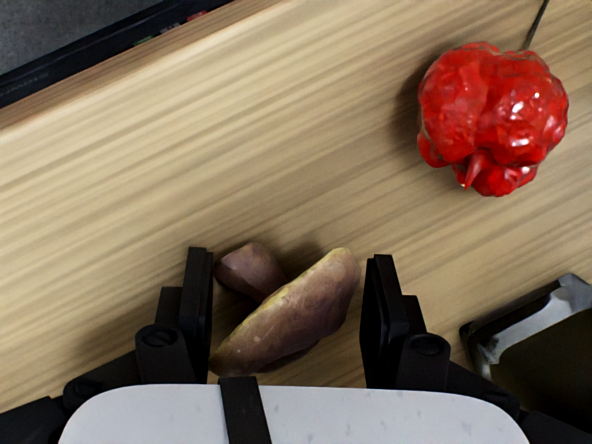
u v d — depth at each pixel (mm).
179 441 175
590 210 318
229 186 271
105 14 960
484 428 187
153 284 276
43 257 261
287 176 276
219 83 257
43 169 251
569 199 314
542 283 325
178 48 253
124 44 883
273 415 184
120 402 188
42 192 253
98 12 957
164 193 265
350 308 302
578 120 302
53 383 278
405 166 287
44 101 256
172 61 251
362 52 267
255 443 172
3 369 271
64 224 259
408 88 277
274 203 278
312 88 267
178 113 257
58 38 954
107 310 274
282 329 243
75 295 269
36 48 951
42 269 262
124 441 175
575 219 318
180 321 228
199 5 907
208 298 244
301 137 272
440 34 273
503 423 190
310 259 290
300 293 241
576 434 210
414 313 250
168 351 217
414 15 268
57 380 278
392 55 271
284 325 243
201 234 274
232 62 256
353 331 307
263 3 260
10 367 272
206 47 252
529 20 281
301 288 241
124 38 902
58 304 268
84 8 950
